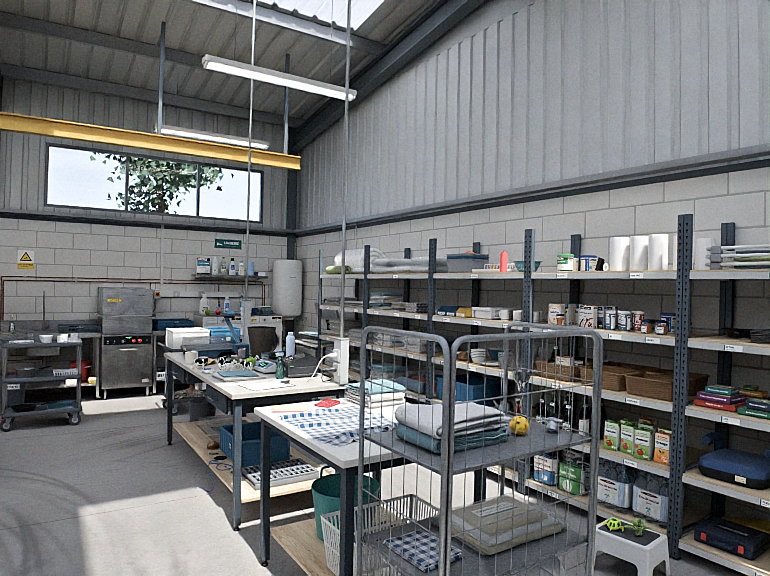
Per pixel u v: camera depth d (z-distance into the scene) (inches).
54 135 205.77
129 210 307.57
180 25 241.67
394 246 264.36
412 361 250.48
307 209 354.54
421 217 245.84
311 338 300.95
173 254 319.25
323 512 111.07
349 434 95.35
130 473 170.07
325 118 320.83
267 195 353.42
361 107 297.18
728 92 137.08
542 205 187.08
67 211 289.13
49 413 217.17
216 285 333.94
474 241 216.18
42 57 259.60
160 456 188.02
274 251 354.87
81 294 292.16
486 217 210.57
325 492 121.34
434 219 238.10
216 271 325.39
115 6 224.38
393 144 269.80
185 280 322.74
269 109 333.54
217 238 333.57
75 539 124.42
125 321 278.12
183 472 172.92
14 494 148.78
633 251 133.69
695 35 143.93
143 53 252.24
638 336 130.48
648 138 156.82
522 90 197.76
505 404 97.15
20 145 275.88
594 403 80.31
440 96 238.58
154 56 255.06
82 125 212.21
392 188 270.03
